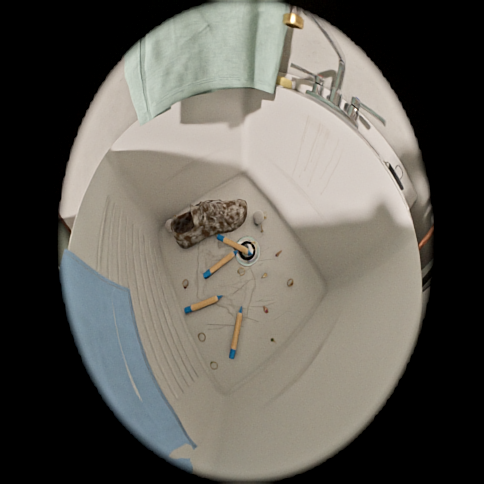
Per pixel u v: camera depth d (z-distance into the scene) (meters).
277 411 0.098
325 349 0.147
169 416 0.056
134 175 0.224
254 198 0.464
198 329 0.285
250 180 0.502
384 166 0.093
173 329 0.225
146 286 0.197
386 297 0.080
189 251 0.373
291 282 0.342
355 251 0.211
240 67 0.118
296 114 0.208
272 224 0.421
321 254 0.323
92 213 0.073
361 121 0.122
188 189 0.398
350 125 0.133
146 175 0.256
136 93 0.065
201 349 0.263
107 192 0.124
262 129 0.322
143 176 0.250
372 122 0.098
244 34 0.062
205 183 0.432
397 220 0.087
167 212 0.387
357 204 0.175
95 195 0.081
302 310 0.312
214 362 0.249
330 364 0.110
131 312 0.118
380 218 0.128
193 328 0.285
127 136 0.145
